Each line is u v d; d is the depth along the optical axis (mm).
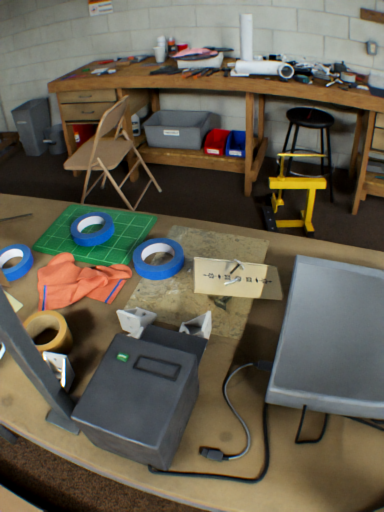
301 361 580
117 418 451
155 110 3016
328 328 626
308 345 603
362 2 1941
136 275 852
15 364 669
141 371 508
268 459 506
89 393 481
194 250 905
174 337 647
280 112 2823
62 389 534
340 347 592
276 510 437
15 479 1182
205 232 956
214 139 2840
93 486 1195
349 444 507
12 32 2949
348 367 559
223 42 2567
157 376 501
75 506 1117
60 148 3457
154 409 461
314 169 2943
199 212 2542
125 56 2889
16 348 418
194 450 533
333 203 2553
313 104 2674
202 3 2378
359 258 848
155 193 2762
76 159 2346
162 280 834
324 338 611
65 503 1123
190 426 568
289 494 456
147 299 793
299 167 2973
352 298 674
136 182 2909
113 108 2067
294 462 499
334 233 2294
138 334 651
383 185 2299
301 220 2357
